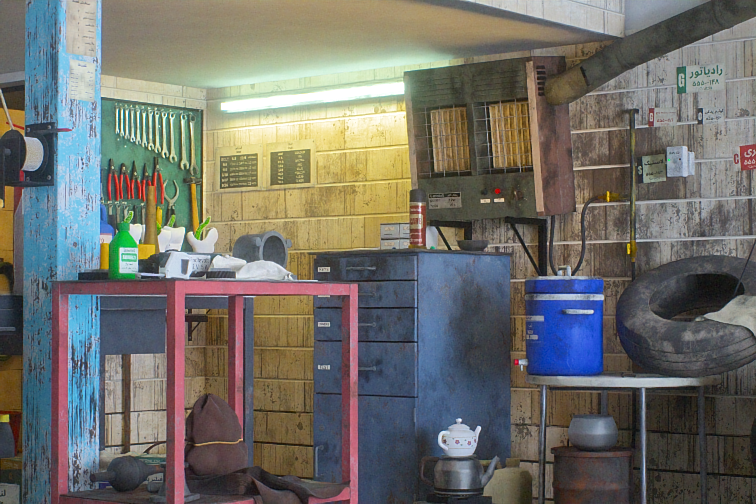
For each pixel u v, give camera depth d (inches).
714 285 233.62
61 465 158.24
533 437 254.25
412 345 236.85
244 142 295.65
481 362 248.69
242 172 295.63
